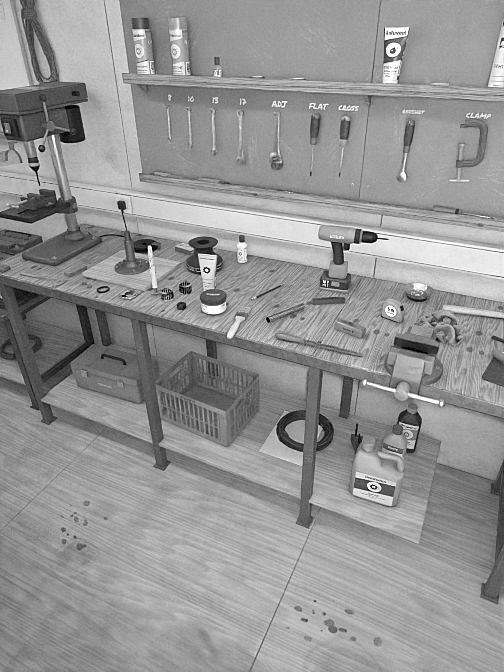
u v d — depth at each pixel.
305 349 1.574
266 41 1.700
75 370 2.507
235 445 2.218
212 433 2.272
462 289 1.860
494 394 1.378
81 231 2.310
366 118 1.684
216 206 2.103
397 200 1.777
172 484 2.250
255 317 1.744
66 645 1.680
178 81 1.803
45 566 1.923
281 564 1.917
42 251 2.190
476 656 1.635
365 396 2.324
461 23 1.439
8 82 2.306
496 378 1.432
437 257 1.795
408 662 1.622
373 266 1.972
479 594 1.808
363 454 1.851
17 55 2.206
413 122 1.598
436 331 1.614
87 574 1.893
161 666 1.622
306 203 1.844
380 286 1.928
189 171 2.099
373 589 1.829
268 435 2.268
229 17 1.714
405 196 1.758
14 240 2.597
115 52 1.995
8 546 1.998
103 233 2.437
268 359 2.477
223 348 2.578
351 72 1.633
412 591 1.821
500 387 1.403
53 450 2.437
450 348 1.568
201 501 2.170
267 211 2.040
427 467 2.096
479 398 1.365
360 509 1.924
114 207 2.357
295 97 1.752
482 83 1.490
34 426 2.581
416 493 1.984
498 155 1.567
